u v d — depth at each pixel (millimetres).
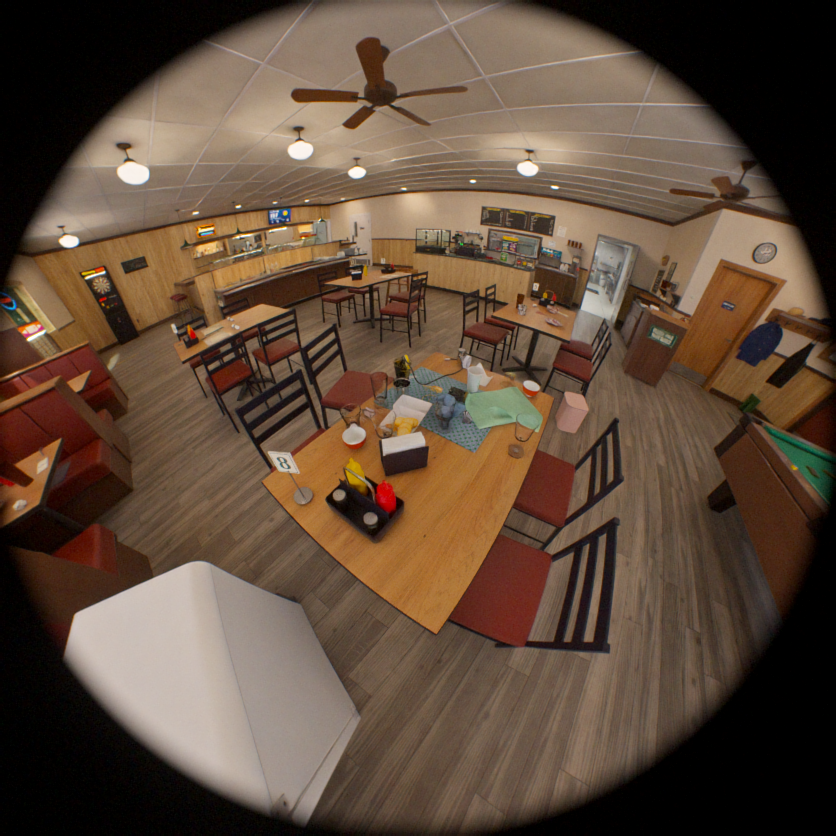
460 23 593
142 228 3682
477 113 1490
